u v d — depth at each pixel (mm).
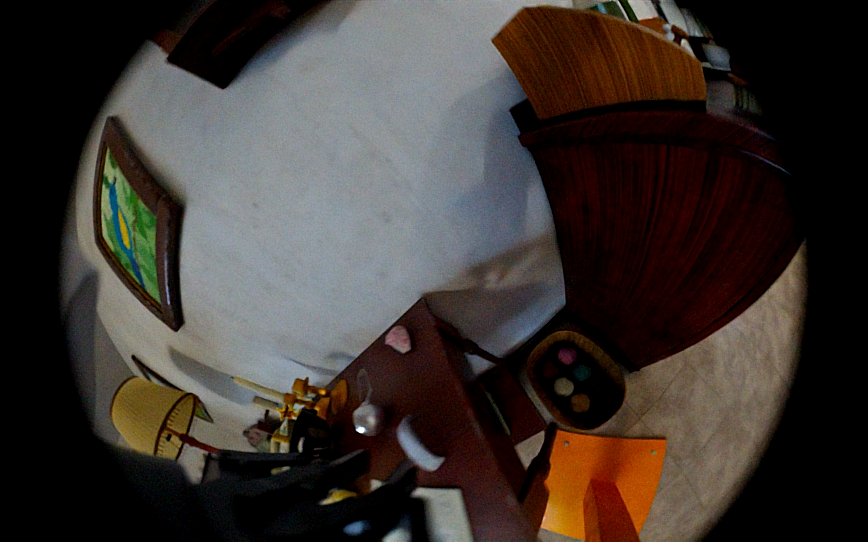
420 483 103
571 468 263
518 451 438
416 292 334
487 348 571
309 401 306
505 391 509
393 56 105
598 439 271
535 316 571
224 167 103
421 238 277
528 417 397
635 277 184
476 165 233
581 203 212
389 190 220
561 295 568
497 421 198
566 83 80
